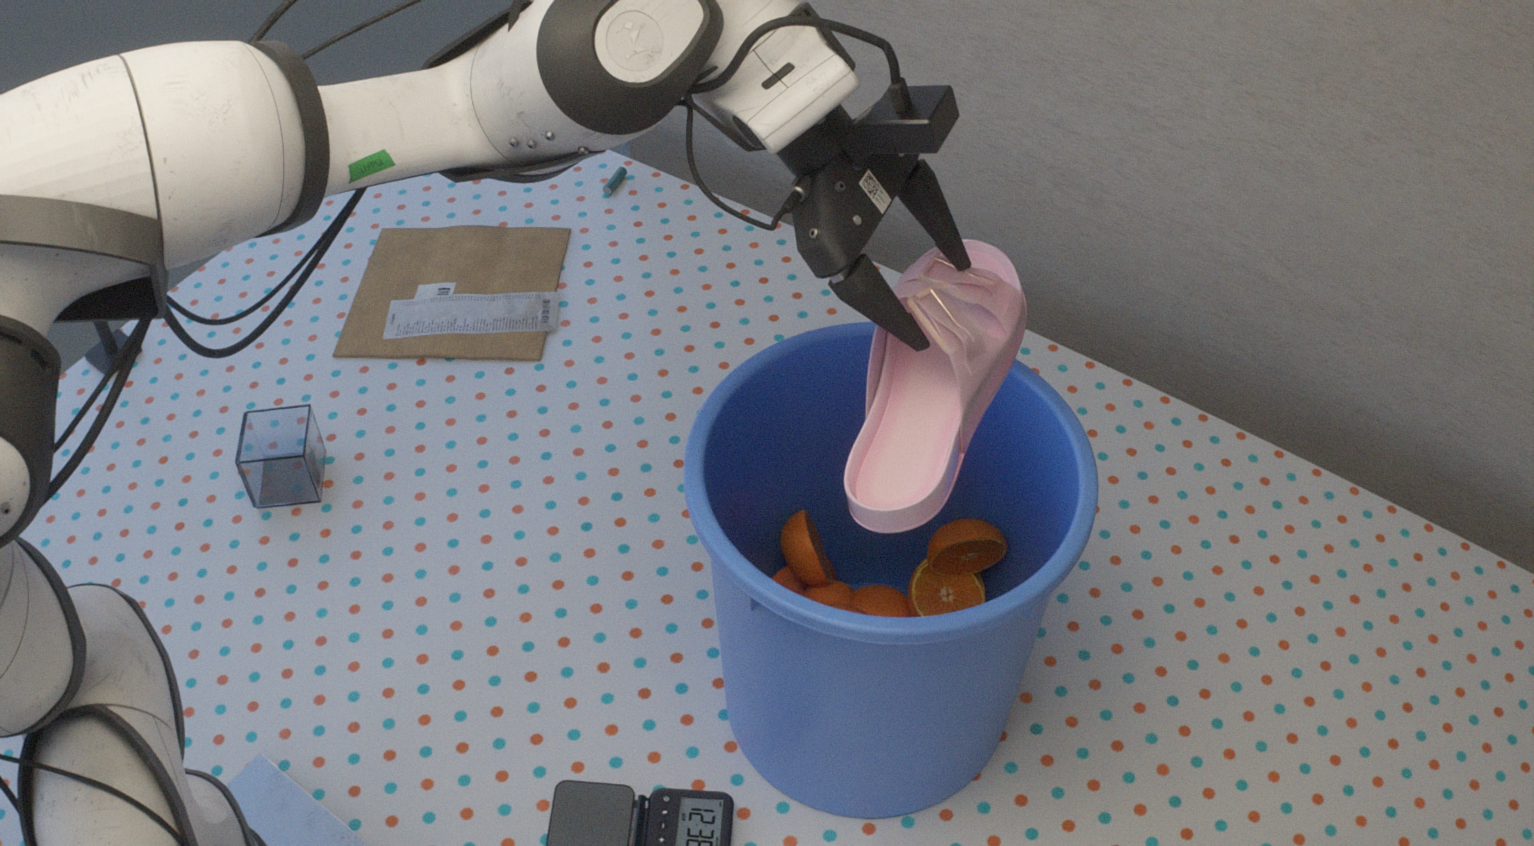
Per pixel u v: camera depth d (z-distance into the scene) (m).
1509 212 1.262
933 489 0.807
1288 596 1.304
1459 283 1.354
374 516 1.368
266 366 1.524
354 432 1.451
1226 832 1.120
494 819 1.129
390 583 1.307
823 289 1.622
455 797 1.143
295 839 1.087
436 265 1.642
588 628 1.276
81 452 0.571
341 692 1.215
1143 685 1.233
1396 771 1.155
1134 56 1.429
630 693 1.226
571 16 0.658
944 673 0.956
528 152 0.740
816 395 1.119
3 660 0.621
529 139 0.722
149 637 0.822
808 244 0.776
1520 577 1.314
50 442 0.533
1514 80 1.168
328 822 1.102
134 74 0.535
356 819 1.122
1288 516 1.378
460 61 0.751
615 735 1.194
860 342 1.090
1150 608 1.296
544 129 0.700
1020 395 1.061
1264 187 1.437
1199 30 1.359
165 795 0.722
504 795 1.147
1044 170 1.606
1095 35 1.440
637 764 1.173
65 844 0.677
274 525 1.356
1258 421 1.656
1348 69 1.281
